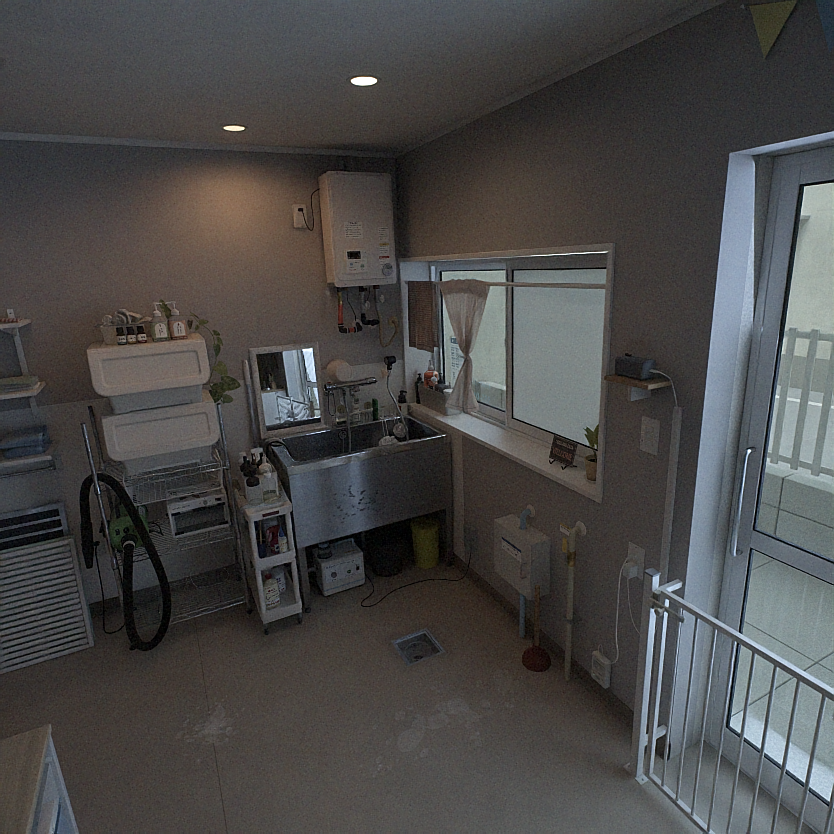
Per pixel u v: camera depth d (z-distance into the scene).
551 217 2.025
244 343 2.962
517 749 2.007
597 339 2.188
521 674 2.370
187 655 2.583
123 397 2.397
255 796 1.873
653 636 1.728
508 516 2.567
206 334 2.863
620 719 2.114
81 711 2.277
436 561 3.244
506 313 2.691
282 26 1.433
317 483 2.711
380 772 1.941
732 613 1.820
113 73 1.708
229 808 1.836
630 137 1.657
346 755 2.015
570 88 1.841
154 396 2.461
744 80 1.333
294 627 2.750
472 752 2.003
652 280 1.668
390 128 2.552
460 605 2.867
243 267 2.874
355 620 2.785
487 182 2.349
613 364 1.866
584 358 2.272
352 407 3.287
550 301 2.407
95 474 2.397
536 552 2.328
